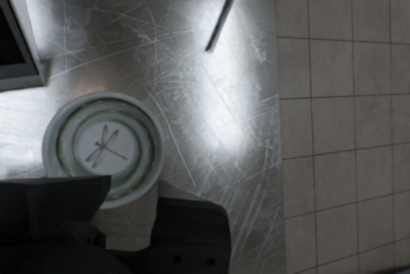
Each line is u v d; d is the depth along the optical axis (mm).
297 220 1475
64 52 241
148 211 273
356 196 1628
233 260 309
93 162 245
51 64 238
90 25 248
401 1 1708
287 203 1448
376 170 1678
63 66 241
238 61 303
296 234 1476
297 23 1433
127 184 252
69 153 237
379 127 1675
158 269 103
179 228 107
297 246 1481
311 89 1480
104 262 87
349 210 1609
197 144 289
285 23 1406
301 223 1486
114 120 249
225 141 300
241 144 307
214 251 100
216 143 296
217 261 101
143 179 253
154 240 103
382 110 1679
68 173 235
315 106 1493
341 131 1566
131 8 260
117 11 256
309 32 1463
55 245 87
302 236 1491
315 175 1509
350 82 1578
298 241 1483
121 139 253
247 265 315
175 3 275
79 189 150
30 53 192
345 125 1576
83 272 80
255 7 308
